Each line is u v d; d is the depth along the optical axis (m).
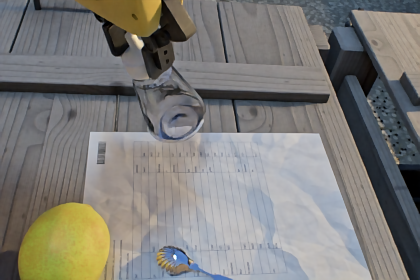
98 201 0.479
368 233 0.491
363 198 0.523
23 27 0.672
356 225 0.496
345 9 2.658
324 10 2.624
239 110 0.601
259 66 0.642
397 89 0.672
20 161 0.504
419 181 1.122
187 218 0.477
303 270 0.451
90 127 0.550
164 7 0.325
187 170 0.522
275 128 0.586
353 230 0.491
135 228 0.462
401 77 0.681
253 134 0.573
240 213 0.489
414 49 0.751
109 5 0.330
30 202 0.470
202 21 0.737
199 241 0.460
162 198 0.491
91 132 0.545
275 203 0.504
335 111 0.622
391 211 0.642
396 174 0.653
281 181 0.526
